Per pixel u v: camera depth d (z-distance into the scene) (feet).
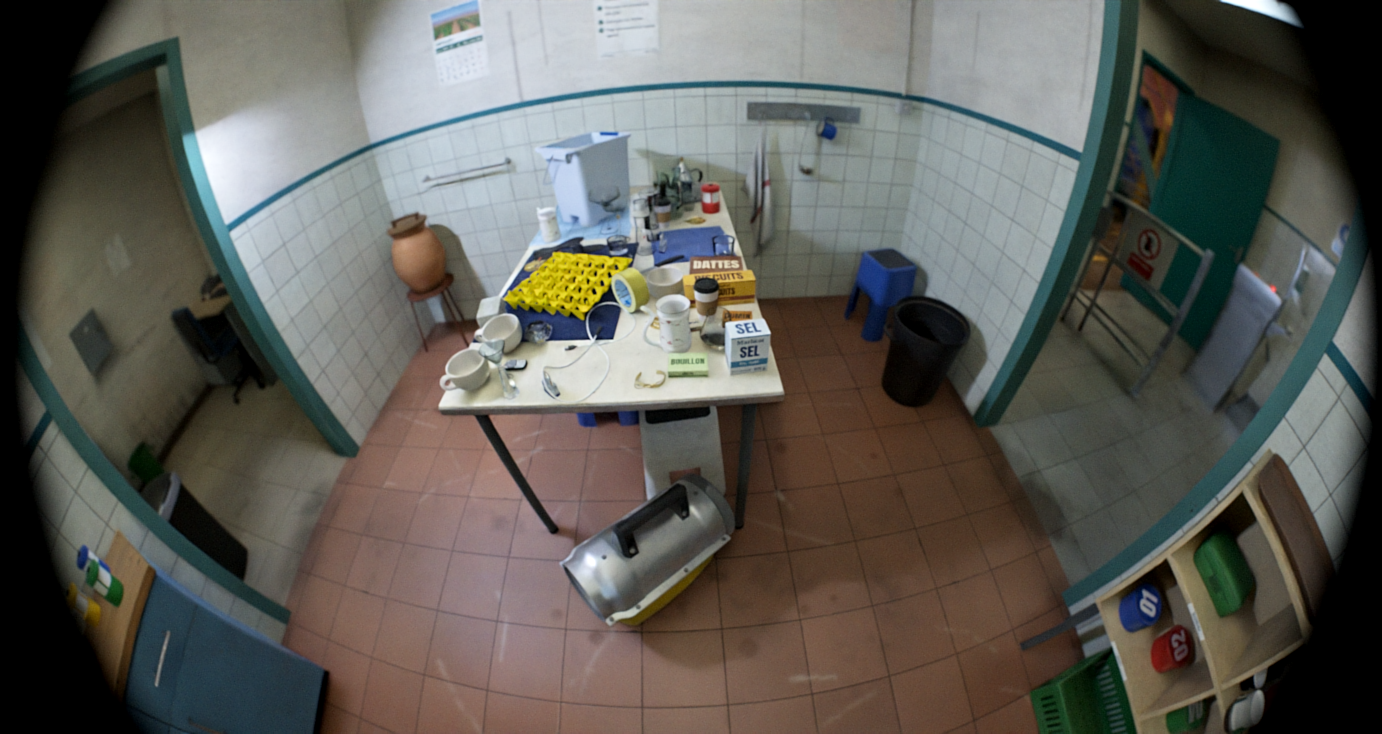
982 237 4.927
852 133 6.097
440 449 5.348
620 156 5.084
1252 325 3.080
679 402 2.783
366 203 5.566
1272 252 2.815
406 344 6.925
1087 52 2.242
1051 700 1.937
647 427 3.921
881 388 6.066
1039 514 3.955
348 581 3.494
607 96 5.604
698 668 3.182
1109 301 7.926
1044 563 3.416
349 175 5.012
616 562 3.017
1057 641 2.608
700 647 3.358
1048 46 2.749
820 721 2.641
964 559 3.744
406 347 6.921
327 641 2.773
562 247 4.706
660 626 3.545
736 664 3.198
